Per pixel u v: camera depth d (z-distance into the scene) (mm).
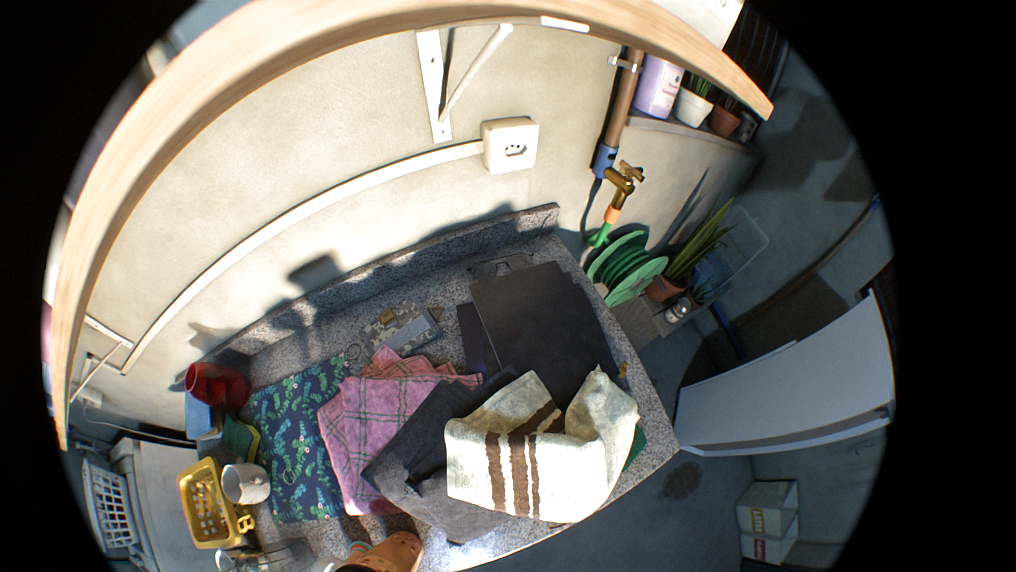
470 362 377
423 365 367
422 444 276
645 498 929
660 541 805
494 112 244
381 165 261
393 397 309
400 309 432
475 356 381
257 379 400
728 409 666
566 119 274
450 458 258
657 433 325
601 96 239
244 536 263
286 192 227
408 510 261
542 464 239
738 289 865
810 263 367
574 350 355
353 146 222
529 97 232
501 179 353
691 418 900
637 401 350
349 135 207
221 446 341
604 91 230
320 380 393
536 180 376
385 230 359
